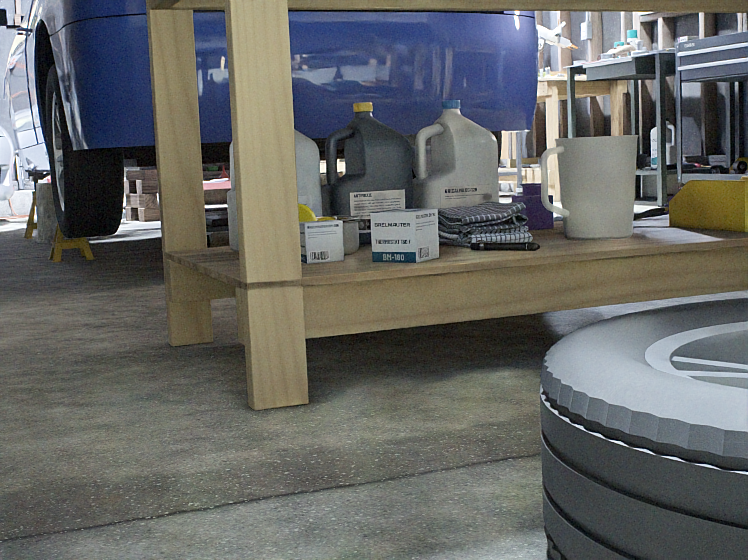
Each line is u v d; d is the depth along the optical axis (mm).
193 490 1279
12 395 1854
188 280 2228
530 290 1865
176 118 2225
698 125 6707
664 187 6072
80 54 3297
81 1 3275
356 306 1750
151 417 1652
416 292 1786
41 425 1631
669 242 1956
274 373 1670
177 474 1347
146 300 3035
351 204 2174
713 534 752
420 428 1516
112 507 1229
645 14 6952
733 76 5516
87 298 3140
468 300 1823
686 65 5855
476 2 2405
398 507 1186
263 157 1630
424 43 3443
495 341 2160
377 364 1983
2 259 4599
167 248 2244
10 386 1931
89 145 3384
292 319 1672
